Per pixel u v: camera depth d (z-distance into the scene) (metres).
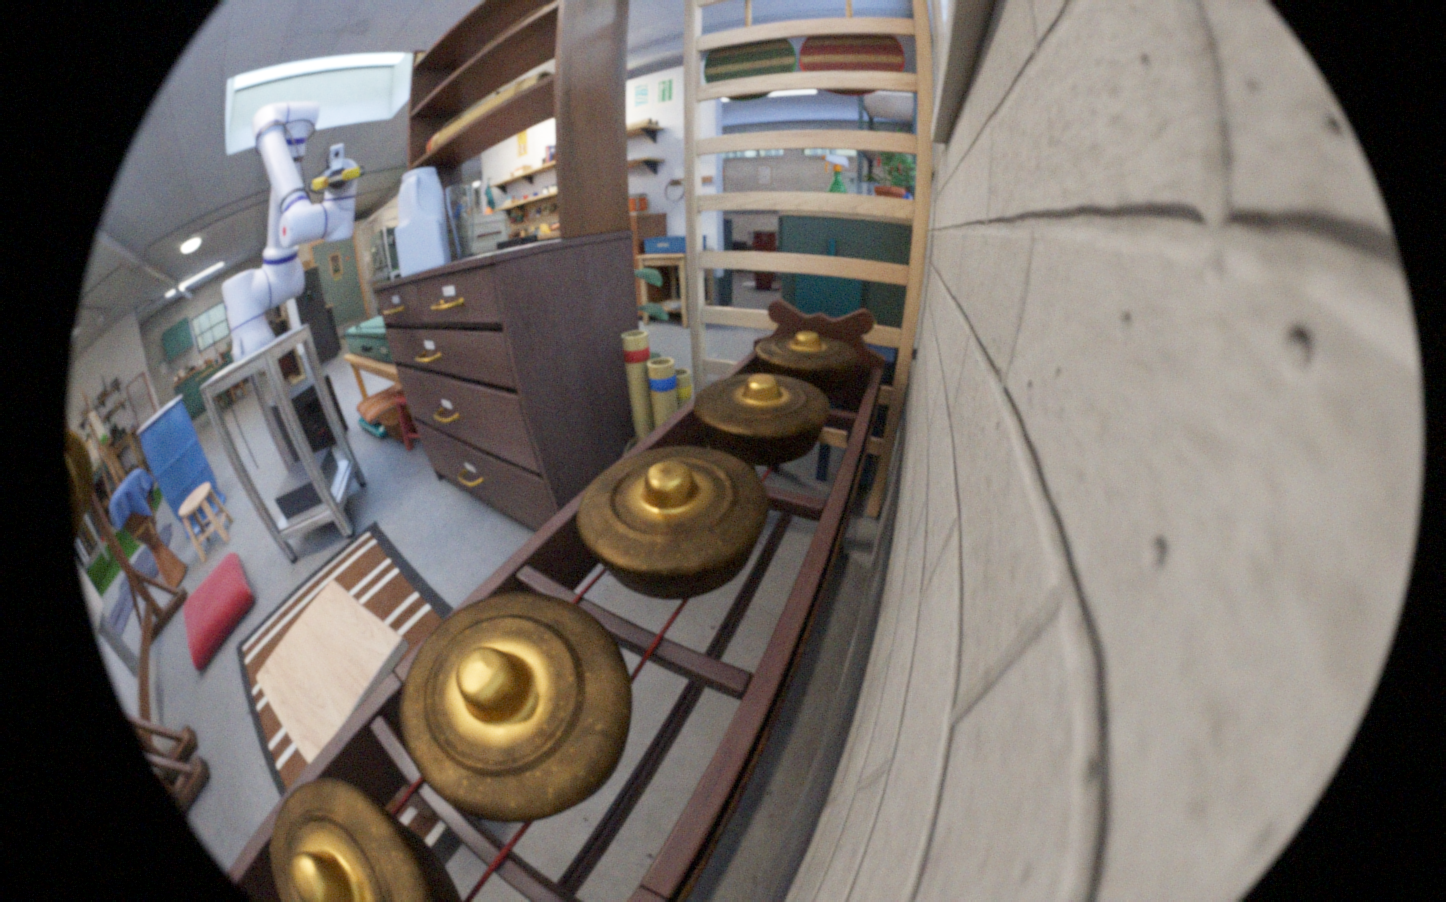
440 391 0.897
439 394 0.909
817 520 0.470
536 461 0.814
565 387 0.833
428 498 1.170
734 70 0.712
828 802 0.236
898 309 1.322
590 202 0.744
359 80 1.298
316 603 0.393
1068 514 0.072
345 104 1.325
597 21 0.515
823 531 0.420
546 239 2.899
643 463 0.423
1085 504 0.065
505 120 0.698
